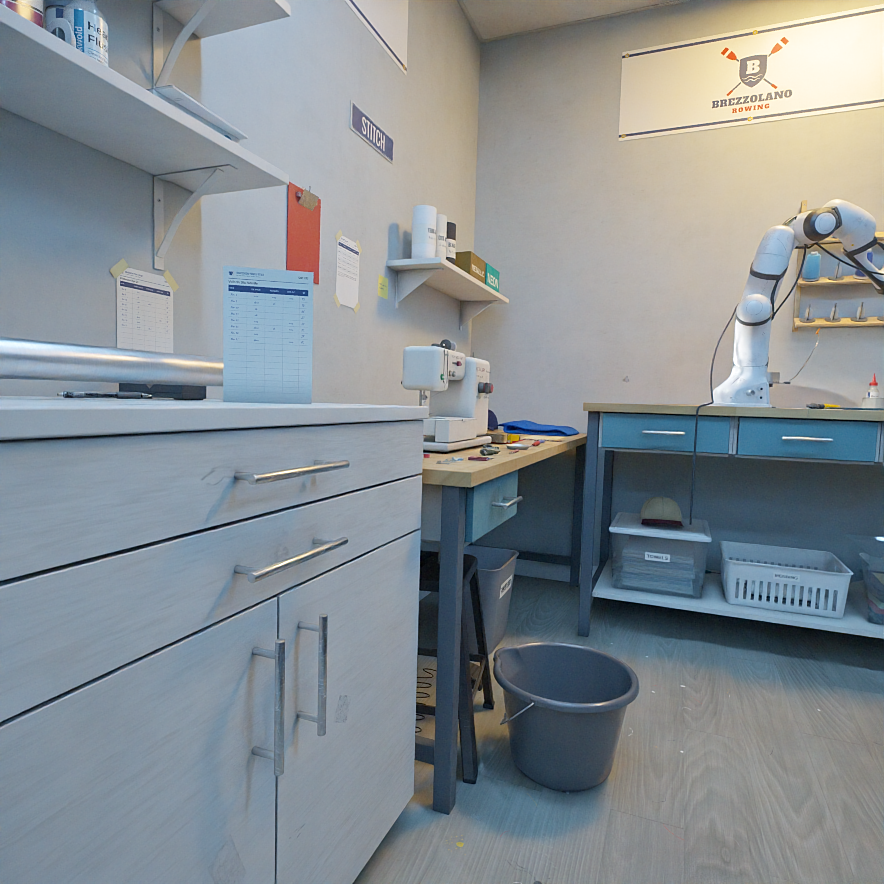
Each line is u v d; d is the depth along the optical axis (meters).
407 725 1.189
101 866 0.547
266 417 0.720
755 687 1.915
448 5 2.603
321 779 0.896
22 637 0.468
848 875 1.150
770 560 2.461
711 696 1.847
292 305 0.972
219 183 1.262
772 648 2.231
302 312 0.977
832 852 1.209
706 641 2.279
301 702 0.835
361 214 2.011
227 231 1.432
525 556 2.999
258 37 1.496
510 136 2.978
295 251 1.677
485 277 2.729
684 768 1.475
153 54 1.207
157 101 0.941
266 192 1.556
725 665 2.072
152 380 0.895
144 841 0.591
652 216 2.755
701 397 2.721
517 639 2.245
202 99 1.338
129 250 1.184
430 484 1.302
